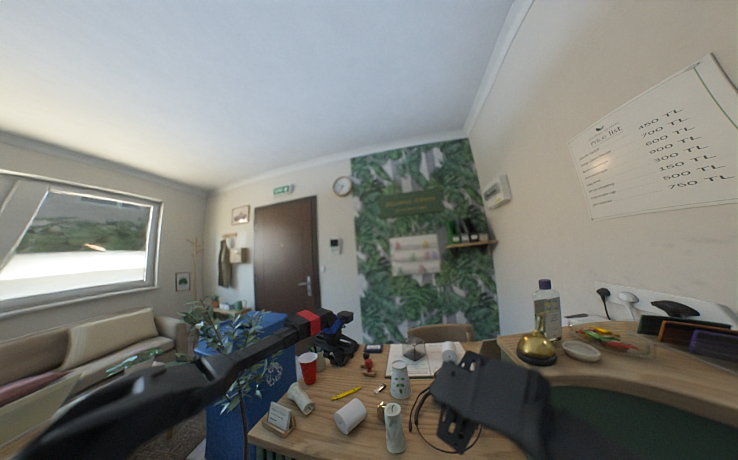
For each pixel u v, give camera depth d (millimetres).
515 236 1242
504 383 128
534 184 961
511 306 1345
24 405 763
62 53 824
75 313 1359
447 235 1794
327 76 1131
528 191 1029
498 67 1019
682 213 394
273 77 1061
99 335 1208
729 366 249
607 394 225
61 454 121
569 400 234
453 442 186
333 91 1269
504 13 752
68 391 813
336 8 715
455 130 1848
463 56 1010
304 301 2031
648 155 425
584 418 227
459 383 161
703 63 378
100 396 144
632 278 478
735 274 367
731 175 357
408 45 947
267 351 275
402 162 2008
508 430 101
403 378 519
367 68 1101
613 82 475
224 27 716
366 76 1166
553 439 87
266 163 2163
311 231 2131
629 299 473
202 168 1984
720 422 209
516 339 378
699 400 204
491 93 1216
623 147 465
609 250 537
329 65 1048
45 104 1051
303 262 2100
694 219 385
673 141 396
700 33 386
